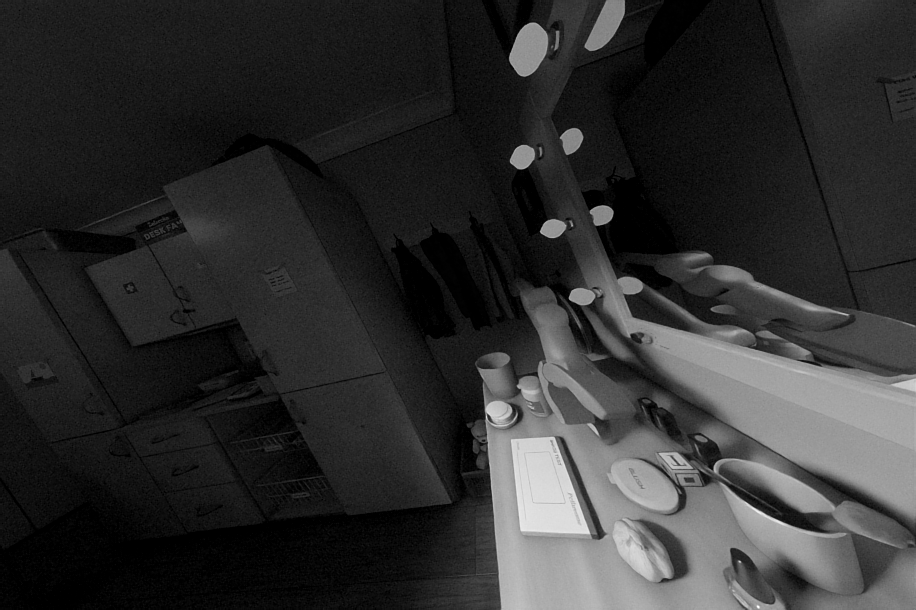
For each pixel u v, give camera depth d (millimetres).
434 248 1107
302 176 798
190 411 888
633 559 214
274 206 715
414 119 1112
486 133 825
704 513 249
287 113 949
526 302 457
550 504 292
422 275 1095
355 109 1015
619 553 227
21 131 763
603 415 265
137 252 959
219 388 1148
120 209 1262
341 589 677
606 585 216
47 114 735
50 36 573
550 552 251
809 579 186
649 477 290
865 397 171
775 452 295
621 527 236
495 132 736
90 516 1347
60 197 1075
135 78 701
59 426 954
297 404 808
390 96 996
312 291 741
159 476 930
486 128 801
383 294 1010
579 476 326
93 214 1245
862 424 180
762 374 237
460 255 1110
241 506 904
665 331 350
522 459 370
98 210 1225
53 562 1070
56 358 903
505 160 762
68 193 1064
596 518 271
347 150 1170
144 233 1129
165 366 1109
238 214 732
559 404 336
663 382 463
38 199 1053
